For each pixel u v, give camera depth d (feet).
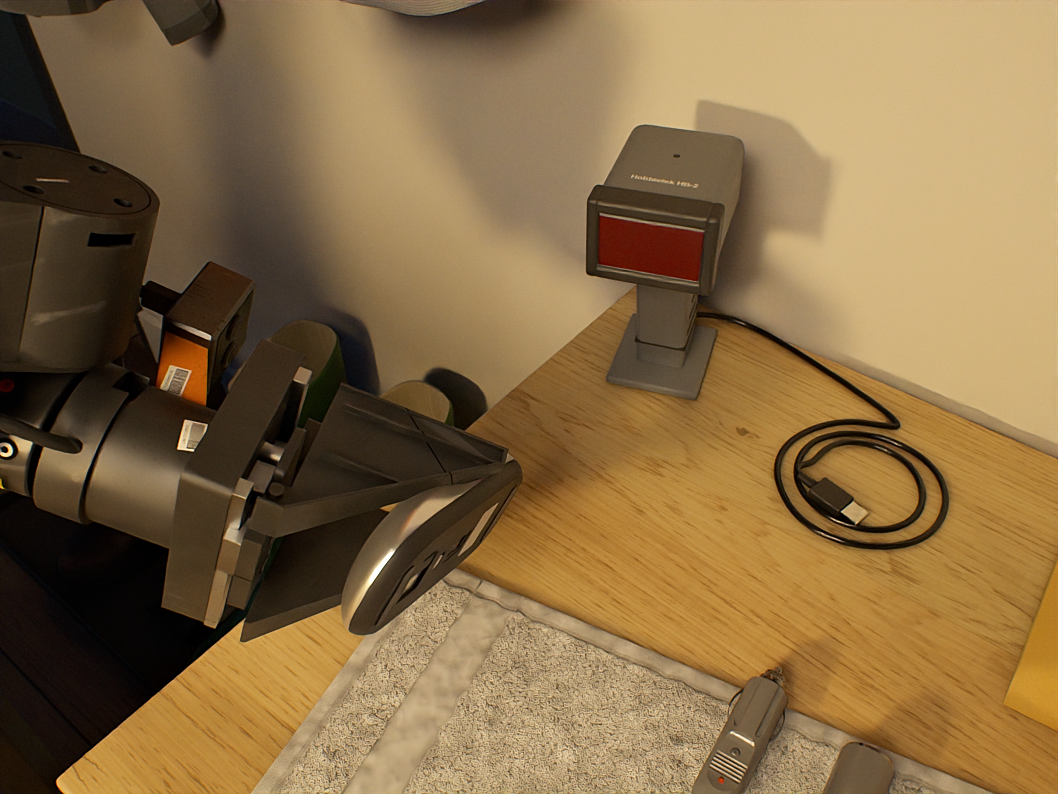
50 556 4.094
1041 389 1.846
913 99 1.687
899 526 1.705
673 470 1.832
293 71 2.833
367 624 1.125
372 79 2.618
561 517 1.756
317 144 2.968
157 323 4.708
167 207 3.933
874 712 1.461
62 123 4.105
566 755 1.411
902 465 1.825
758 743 1.354
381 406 1.241
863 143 1.795
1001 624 1.567
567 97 2.202
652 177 1.626
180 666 3.689
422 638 1.562
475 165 2.544
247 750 1.445
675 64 1.964
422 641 1.558
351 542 1.368
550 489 1.806
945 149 1.701
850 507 1.728
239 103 3.125
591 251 1.643
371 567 1.093
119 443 1.120
